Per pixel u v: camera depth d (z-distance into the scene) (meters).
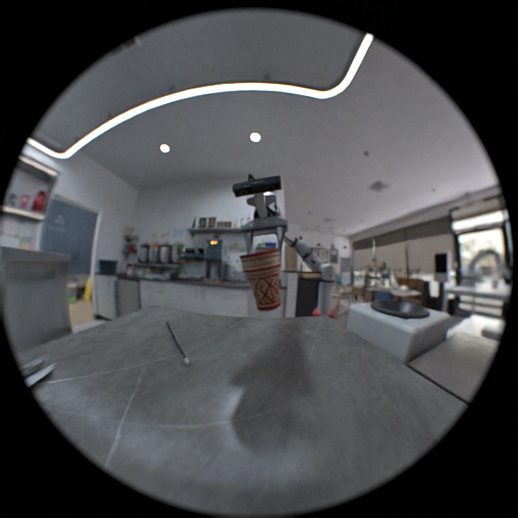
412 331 0.185
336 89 0.422
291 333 0.378
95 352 0.143
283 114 0.917
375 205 2.433
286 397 0.145
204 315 0.504
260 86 0.501
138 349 0.209
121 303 1.463
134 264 2.098
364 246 4.535
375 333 0.305
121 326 0.276
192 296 1.484
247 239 0.326
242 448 0.068
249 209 2.179
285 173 2.010
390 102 0.428
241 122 1.049
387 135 0.775
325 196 2.586
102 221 1.461
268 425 0.099
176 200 2.191
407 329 0.200
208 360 0.233
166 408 0.102
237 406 0.128
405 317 0.247
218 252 1.734
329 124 0.928
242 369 0.216
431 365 0.109
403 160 0.986
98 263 1.457
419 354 0.170
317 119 0.905
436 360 0.111
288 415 0.112
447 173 0.711
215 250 1.735
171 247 2.038
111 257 1.738
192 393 0.140
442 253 1.413
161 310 0.483
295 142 1.304
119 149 1.021
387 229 3.227
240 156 1.643
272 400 0.141
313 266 0.792
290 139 1.265
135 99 0.483
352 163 1.435
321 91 0.470
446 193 1.035
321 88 0.466
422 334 0.171
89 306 1.652
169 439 0.062
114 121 0.499
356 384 0.142
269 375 0.199
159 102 0.507
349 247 5.527
